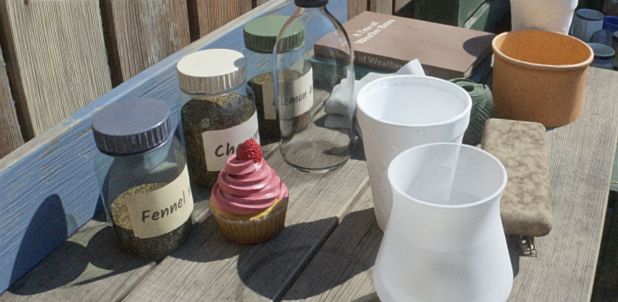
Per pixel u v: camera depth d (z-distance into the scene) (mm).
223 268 468
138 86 534
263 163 496
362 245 508
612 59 1763
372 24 833
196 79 506
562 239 534
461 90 511
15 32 428
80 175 478
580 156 658
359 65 758
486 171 415
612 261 1250
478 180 423
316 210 544
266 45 601
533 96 691
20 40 434
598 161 652
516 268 498
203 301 434
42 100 469
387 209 505
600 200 589
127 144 420
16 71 438
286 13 770
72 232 476
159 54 611
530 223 485
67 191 465
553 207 575
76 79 504
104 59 534
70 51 491
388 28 824
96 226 492
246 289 451
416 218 370
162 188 445
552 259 510
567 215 565
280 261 482
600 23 1854
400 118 538
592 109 758
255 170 487
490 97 654
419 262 378
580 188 605
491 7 1626
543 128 616
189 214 481
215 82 511
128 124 430
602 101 779
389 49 760
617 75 856
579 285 484
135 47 573
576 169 635
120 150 422
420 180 426
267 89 615
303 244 503
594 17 1909
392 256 391
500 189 399
